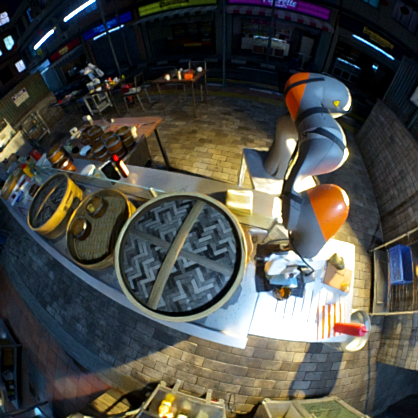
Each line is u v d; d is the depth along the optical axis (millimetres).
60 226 729
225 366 1076
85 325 1193
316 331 527
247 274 668
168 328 1245
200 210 576
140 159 1245
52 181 819
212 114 2711
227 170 2039
